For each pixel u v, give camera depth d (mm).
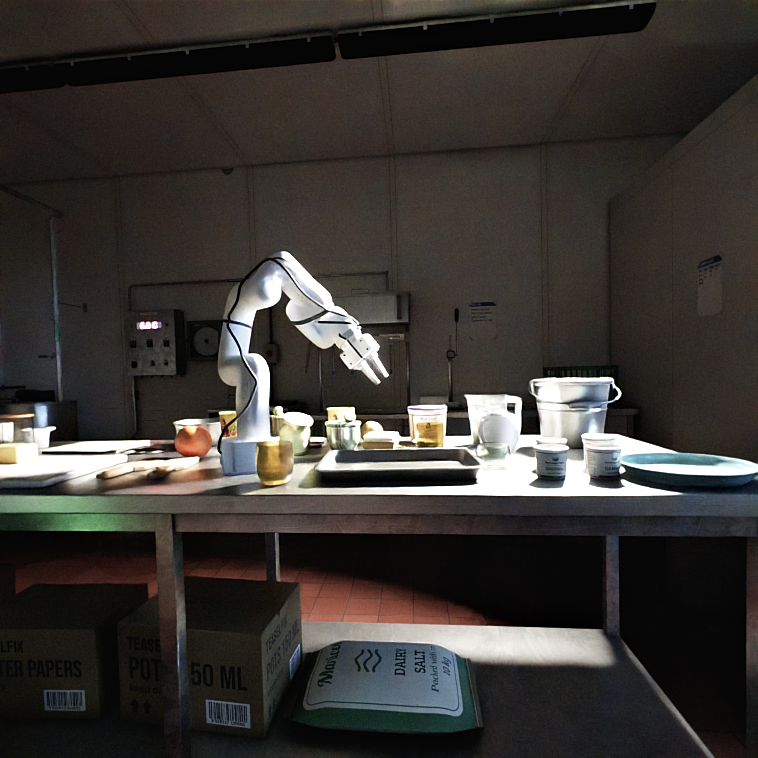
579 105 3294
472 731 1172
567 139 3779
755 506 825
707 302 2560
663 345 3024
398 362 4028
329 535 3222
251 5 2327
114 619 1332
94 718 1252
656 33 2601
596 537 3046
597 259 3828
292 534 3263
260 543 3104
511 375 3935
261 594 1372
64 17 2371
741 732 1404
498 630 1624
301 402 4130
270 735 1177
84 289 4298
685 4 2397
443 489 918
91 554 2990
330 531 950
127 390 4293
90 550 3061
